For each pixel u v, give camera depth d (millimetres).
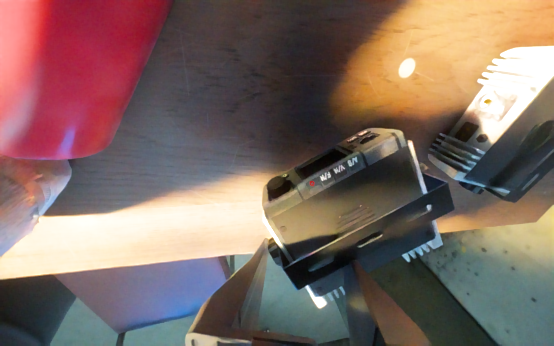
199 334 99
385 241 150
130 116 163
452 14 173
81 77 89
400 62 184
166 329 1647
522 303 1168
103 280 594
